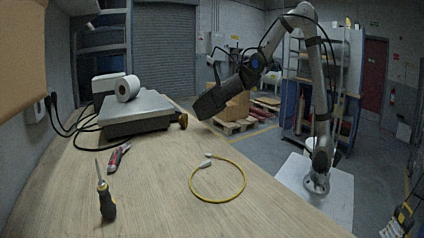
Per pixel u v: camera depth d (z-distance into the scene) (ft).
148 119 2.096
